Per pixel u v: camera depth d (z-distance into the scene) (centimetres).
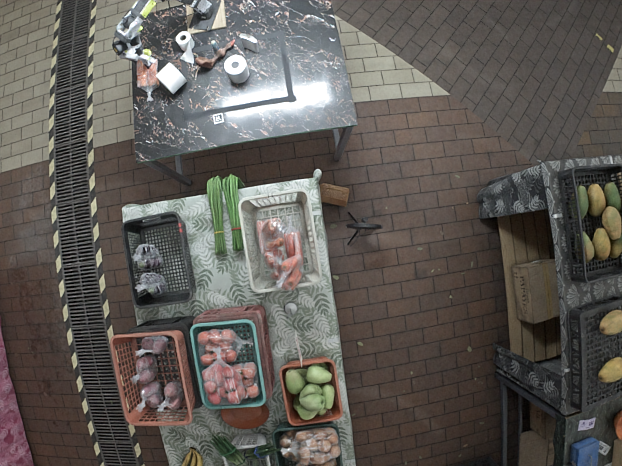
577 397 160.7
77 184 254.4
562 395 163.5
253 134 172.0
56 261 252.2
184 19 174.5
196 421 160.7
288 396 154.2
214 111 172.5
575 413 163.5
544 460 232.7
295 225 163.9
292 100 172.6
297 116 172.4
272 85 173.0
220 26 172.9
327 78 173.1
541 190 173.6
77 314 250.7
